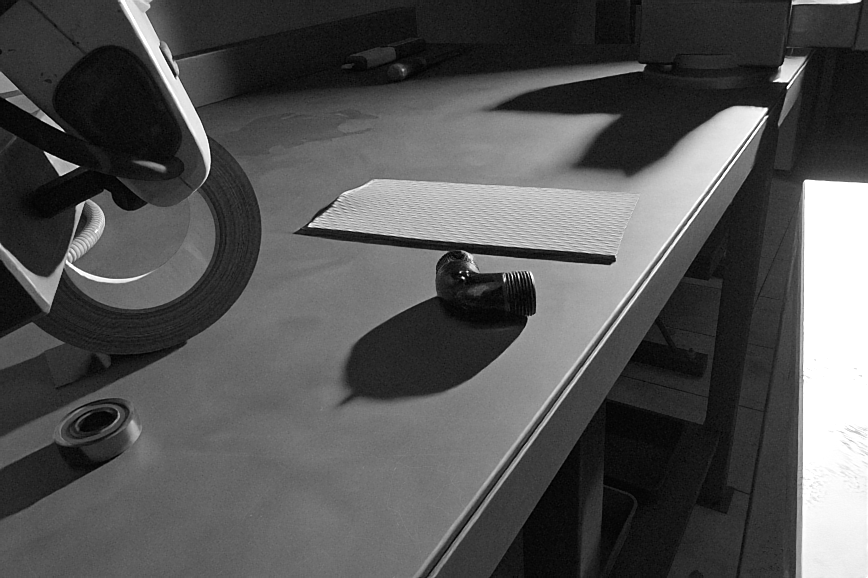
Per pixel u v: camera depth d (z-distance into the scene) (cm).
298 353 36.9
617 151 64.6
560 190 55.9
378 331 38.3
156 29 95.4
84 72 16.7
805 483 23.2
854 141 290.7
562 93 88.6
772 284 223.1
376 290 42.9
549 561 55.1
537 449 30.8
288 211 57.0
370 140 75.2
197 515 26.8
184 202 61.2
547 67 105.7
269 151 74.4
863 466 23.7
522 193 55.9
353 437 30.3
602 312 38.3
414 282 43.4
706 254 177.9
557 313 38.6
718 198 57.8
